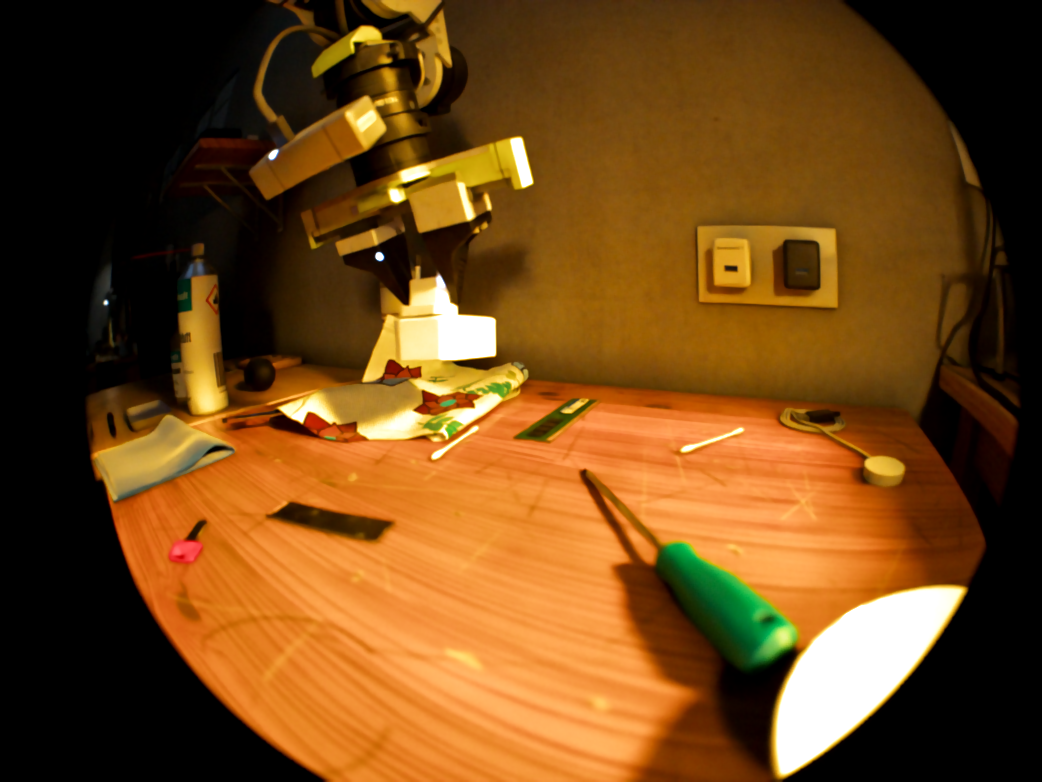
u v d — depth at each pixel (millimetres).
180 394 500
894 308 378
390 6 211
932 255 341
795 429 350
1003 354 250
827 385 430
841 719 71
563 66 505
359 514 235
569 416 417
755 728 88
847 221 389
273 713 85
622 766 84
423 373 614
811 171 397
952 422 352
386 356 583
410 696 111
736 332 472
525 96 538
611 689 117
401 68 246
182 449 279
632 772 81
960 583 109
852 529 188
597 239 530
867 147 355
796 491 241
